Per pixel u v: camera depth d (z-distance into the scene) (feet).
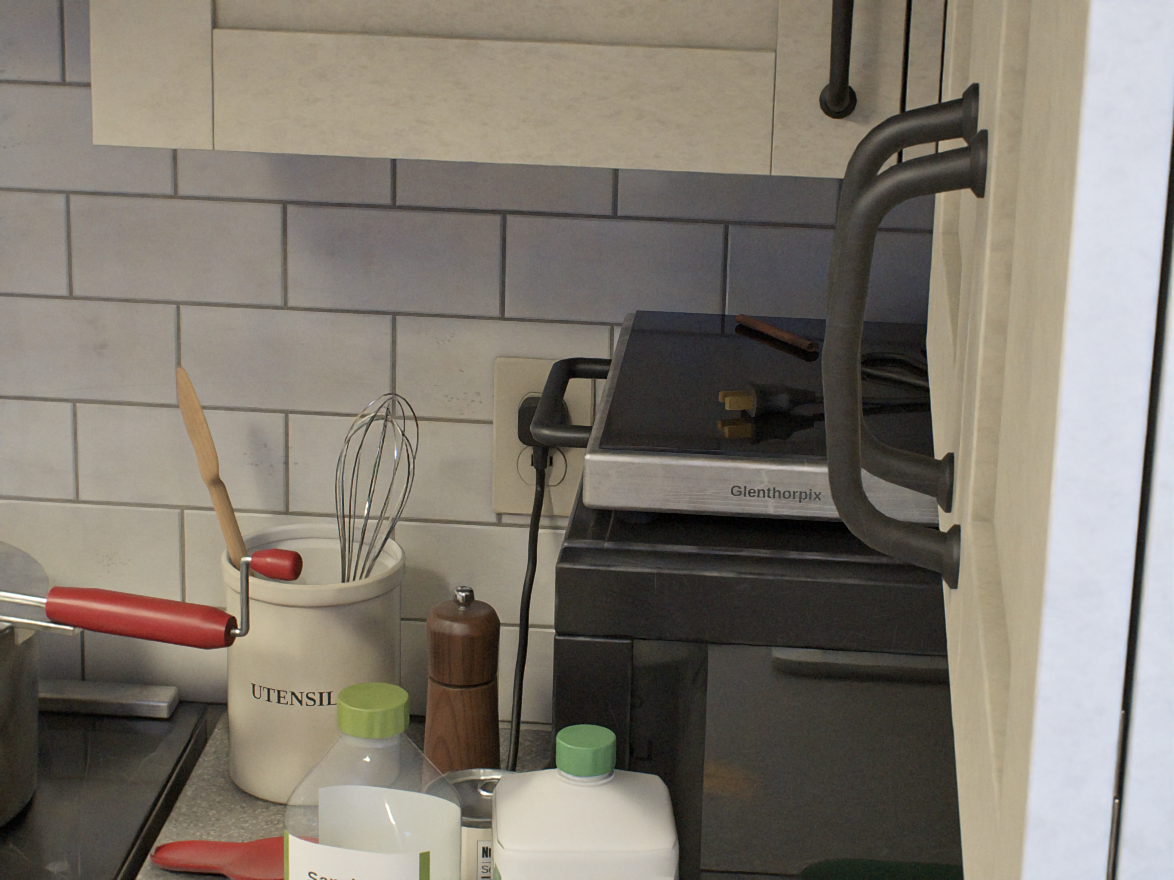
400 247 6.609
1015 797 2.078
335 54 5.359
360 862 4.902
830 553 5.376
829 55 5.278
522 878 4.874
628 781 5.016
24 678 6.257
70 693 6.898
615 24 5.321
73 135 6.596
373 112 5.386
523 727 6.964
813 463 5.386
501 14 5.334
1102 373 1.884
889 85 5.285
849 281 2.955
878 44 5.264
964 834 2.696
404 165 6.548
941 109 3.138
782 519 5.544
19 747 6.288
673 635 5.333
